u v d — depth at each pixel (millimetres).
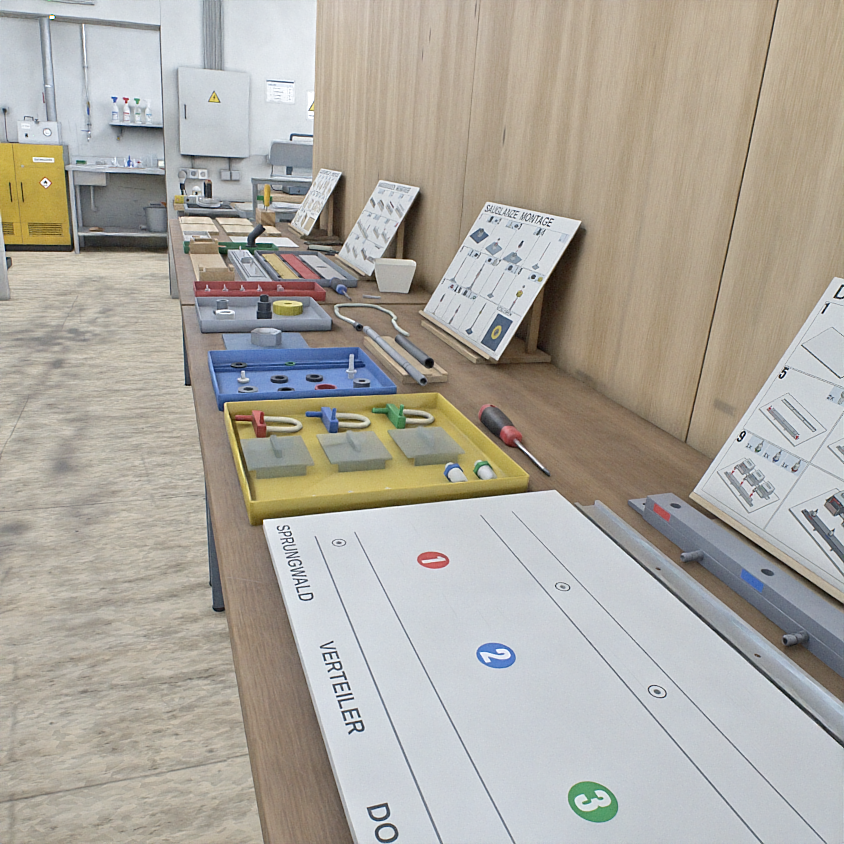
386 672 513
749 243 938
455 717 476
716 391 1014
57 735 1488
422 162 2084
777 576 661
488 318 1425
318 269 2214
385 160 2419
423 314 1657
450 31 1831
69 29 7093
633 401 1201
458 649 544
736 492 796
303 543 672
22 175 6999
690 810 416
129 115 7450
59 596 1942
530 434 1045
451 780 427
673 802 421
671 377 1105
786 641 602
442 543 692
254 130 5352
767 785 436
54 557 2118
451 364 1364
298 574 623
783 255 886
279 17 5119
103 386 3577
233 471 856
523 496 801
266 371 1225
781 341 898
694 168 1026
